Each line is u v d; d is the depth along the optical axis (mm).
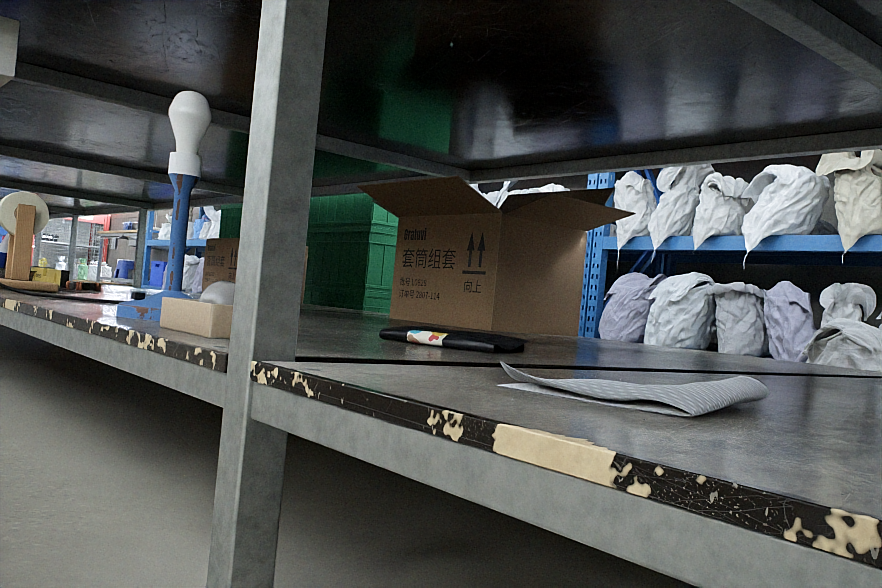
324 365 614
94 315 1024
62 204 5978
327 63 1662
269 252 610
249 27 1478
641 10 1224
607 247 3686
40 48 1756
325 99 1972
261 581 621
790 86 1529
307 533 845
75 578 664
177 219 1091
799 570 280
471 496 412
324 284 3690
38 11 1502
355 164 2905
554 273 2153
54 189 4819
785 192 2992
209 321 804
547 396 544
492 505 400
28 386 1691
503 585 742
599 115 1879
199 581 682
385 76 1718
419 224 2273
